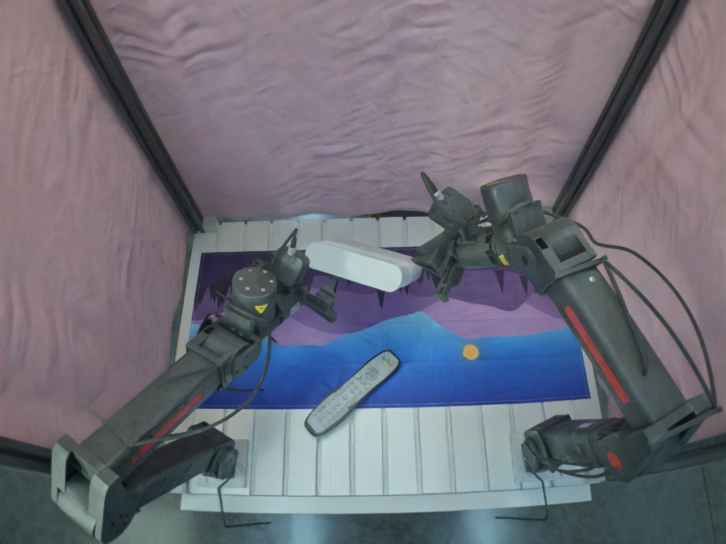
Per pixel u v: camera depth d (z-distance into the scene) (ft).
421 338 3.198
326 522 5.070
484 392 3.018
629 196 2.622
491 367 3.091
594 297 1.650
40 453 1.627
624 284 2.745
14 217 1.714
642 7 2.058
